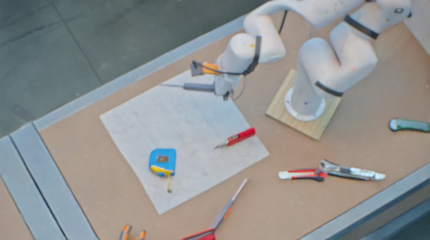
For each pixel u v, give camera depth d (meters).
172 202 2.328
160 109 2.423
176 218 2.314
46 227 2.299
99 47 3.508
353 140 2.403
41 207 2.319
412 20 2.487
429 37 2.448
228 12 3.578
